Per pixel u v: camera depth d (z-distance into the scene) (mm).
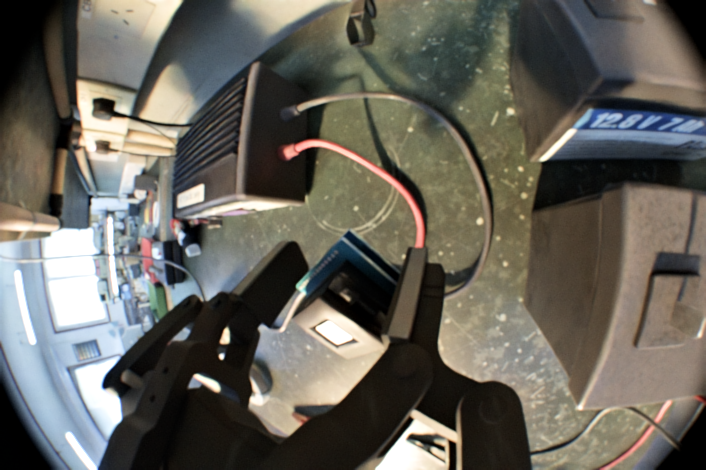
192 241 298
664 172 55
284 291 90
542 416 96
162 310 488
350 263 76
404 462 151
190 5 127
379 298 75
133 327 2905
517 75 86
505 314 117
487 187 122
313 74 187
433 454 127
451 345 135
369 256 81
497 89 112
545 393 98
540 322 77
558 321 59
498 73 110
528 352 108
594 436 68
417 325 51
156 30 89
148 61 123
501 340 118
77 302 1920
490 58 110
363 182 164
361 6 130
